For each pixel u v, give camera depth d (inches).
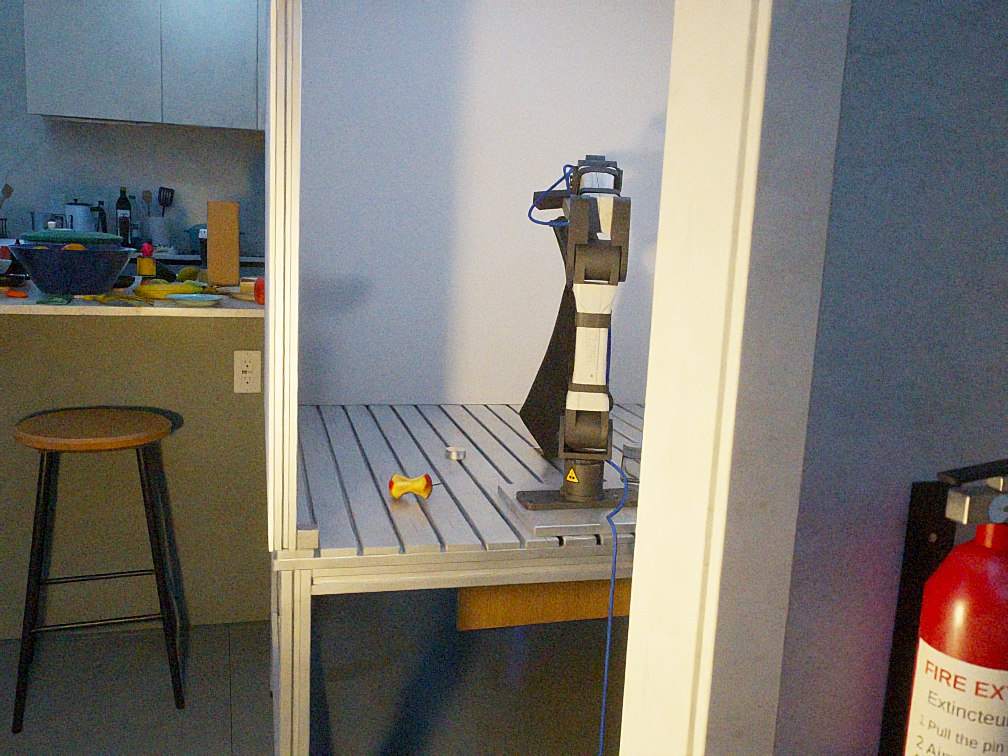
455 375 89.21
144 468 83.41
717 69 28.67
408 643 101.17
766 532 29.50
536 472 66.79
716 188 28.76
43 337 93.43
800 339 28.60
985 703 28.35
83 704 85.83
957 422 31.72
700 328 29.76
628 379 93.72
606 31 86.97
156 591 101.04
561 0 85.45
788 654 31.41
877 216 29.39
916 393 31.02
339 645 99.94
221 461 100.57
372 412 84.66
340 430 76.84
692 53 30.18
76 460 96.37
